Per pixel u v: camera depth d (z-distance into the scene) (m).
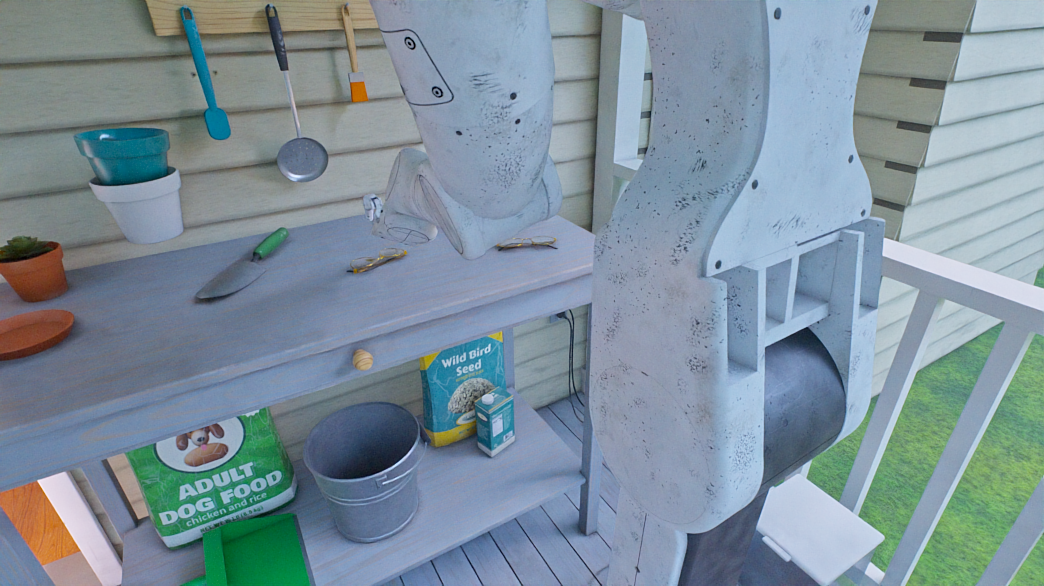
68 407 0.731
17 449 0.730
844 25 0.345
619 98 1.551
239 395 0.860
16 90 0.984
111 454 0.803
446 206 0.403
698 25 0.340
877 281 0.440
